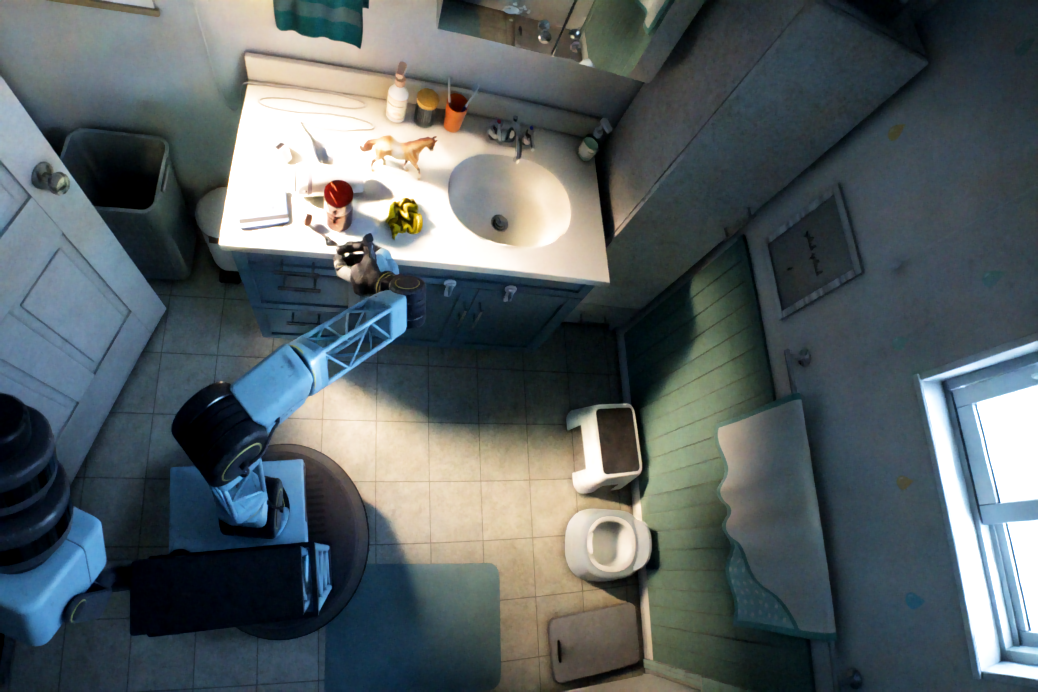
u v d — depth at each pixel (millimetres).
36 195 1117
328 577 1609
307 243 1397
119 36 1285
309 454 1768
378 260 1139
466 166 1691
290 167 1439
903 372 1185
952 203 1070
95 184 1688
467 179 1750
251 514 1019
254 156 1410
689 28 1378
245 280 1555
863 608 1250
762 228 1683
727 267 1850
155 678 1624
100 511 1702
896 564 1172
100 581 720
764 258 1673
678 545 2067
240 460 742
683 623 1995
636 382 2457
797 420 1410
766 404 1539
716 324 1906
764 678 1557
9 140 989
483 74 1578
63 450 1573
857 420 1309
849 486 1322
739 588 1586
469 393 2328
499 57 1521
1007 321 957
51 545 514
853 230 1335
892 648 1161
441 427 2242
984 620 1005
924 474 1120
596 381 2564
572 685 2120
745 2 1155
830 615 1262
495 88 1636
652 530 2259
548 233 1831
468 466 2236
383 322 1014
